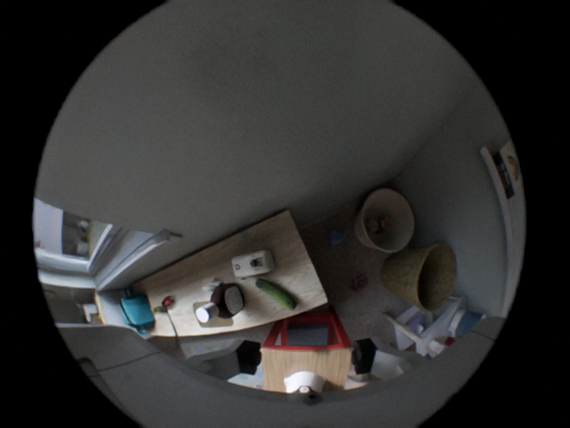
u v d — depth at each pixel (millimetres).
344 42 82
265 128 207
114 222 198
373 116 242
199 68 84
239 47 77
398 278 698
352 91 171
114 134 82
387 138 349
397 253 901
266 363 477
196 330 538
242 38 67
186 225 382
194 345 1102
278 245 555
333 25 57
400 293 678
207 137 177
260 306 520
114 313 508
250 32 62
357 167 487
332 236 1046
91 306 345
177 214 313
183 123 137
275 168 323
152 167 167
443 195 498
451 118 234
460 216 399
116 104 56
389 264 880
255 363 61
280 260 543
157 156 157
